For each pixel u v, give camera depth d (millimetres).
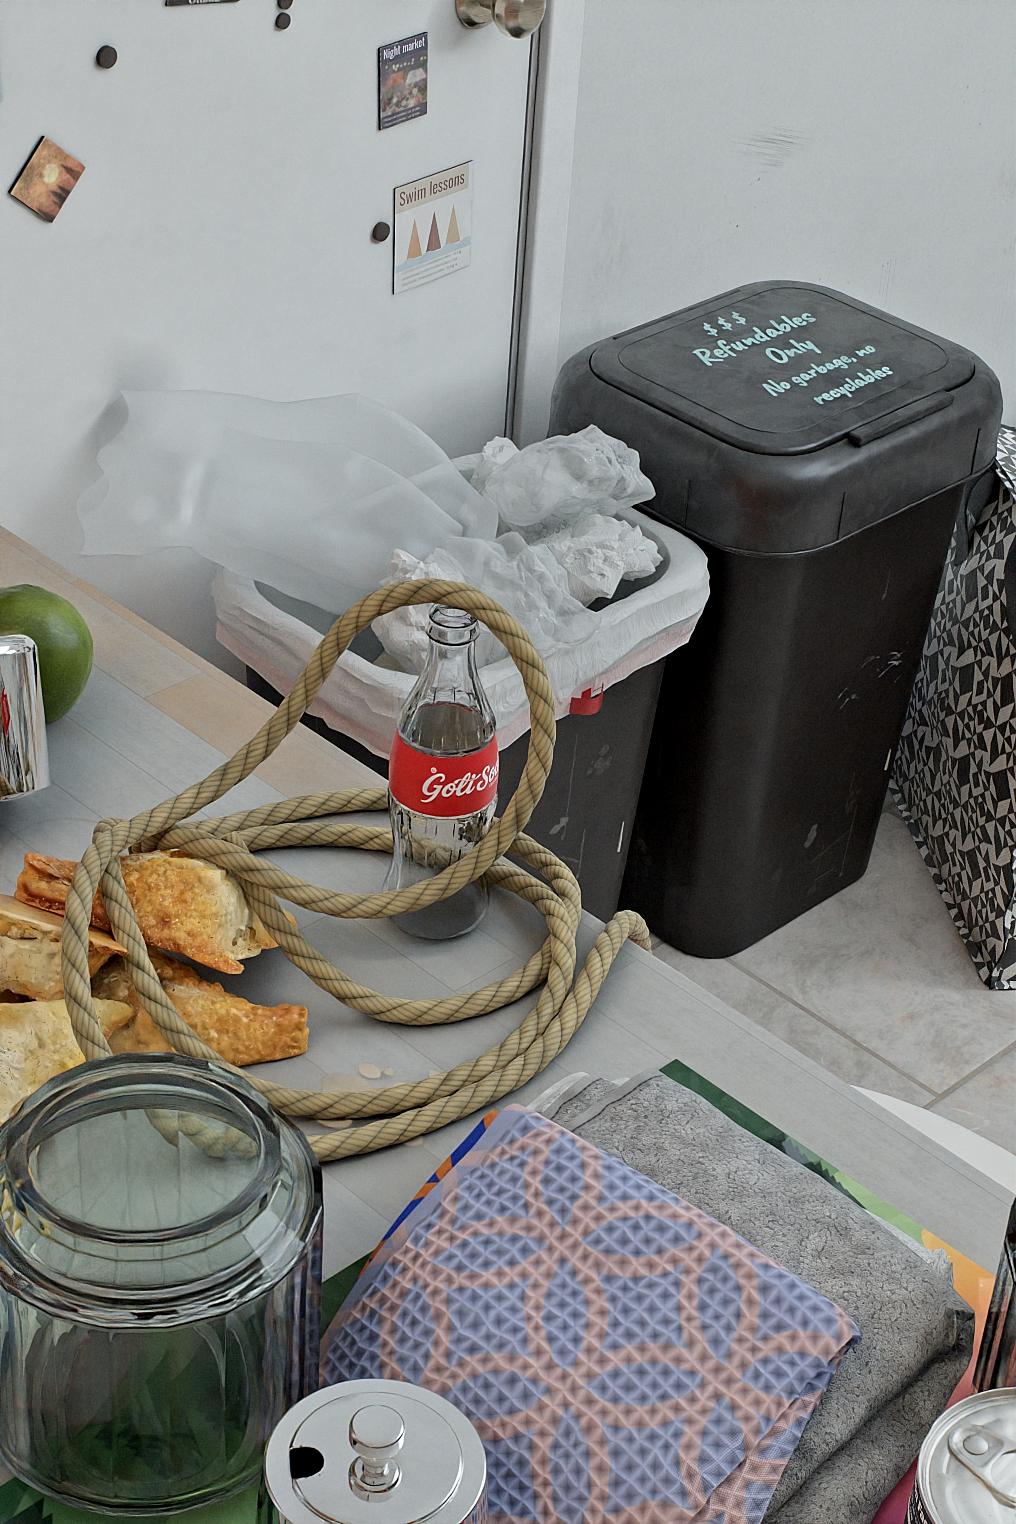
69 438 2353
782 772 2662
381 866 1348
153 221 2310
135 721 1441
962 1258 1144
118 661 1488
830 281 3073
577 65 2581
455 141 2531
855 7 2878
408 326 2600
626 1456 979
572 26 2551
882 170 3048
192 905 1203
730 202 2874
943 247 3209
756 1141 1096
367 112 2433
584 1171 1050
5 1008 1165
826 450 2440
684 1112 1105
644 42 2660
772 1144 1196
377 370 2597
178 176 2307
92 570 2444
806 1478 989
